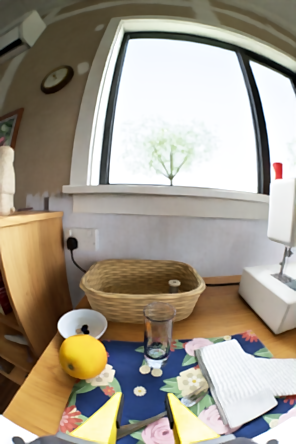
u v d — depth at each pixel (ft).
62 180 1.588
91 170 1.582
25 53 1.254
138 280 1.375
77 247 1.549
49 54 1.320
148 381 0.462
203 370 0.493
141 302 0.824
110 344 0.677
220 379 0.405
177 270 1.367
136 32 1.520
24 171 1.565
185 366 0.547
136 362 0.573
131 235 1.659
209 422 0.226
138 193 1.463
